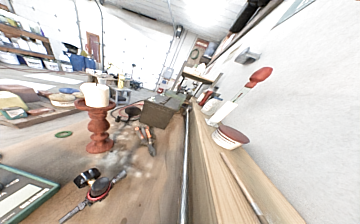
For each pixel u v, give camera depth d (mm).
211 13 2385
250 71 521
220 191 134
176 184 260
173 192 240
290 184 178
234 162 205
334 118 172
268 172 218
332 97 188
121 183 224
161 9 2844
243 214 116
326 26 272
